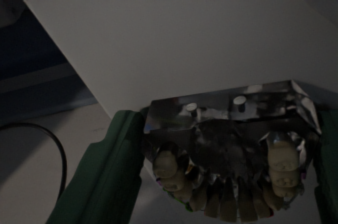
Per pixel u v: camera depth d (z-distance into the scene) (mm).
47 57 1294
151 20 127
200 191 155
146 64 142
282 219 209
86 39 138
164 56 138
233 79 141
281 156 120
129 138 139
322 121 127
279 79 137
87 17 131
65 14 132
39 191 709
